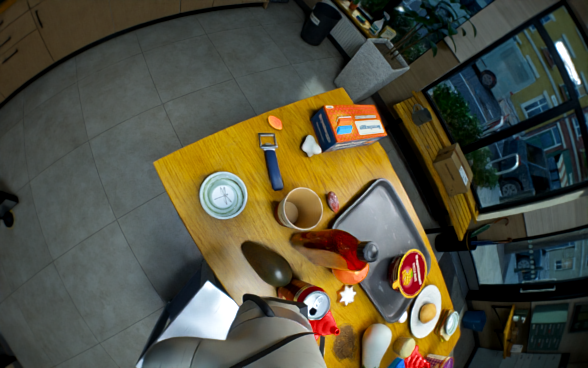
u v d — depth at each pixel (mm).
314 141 528
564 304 848
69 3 591
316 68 1983
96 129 1085
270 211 472
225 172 429
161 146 1264
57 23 634
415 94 1791
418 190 2162
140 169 1177
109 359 767
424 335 549
